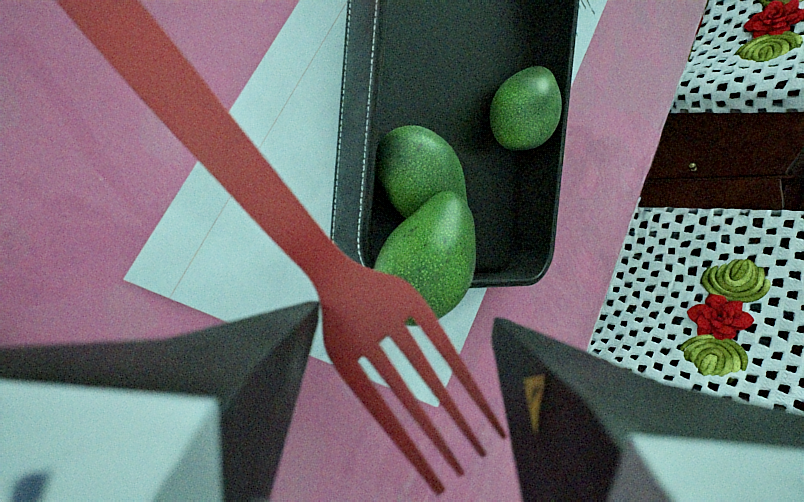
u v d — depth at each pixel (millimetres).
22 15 190
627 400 58
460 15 342
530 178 401
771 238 754
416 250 232
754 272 754
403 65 313
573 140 462
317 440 302
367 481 333
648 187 1495
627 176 520
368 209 260
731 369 704
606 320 868
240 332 73
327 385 303
